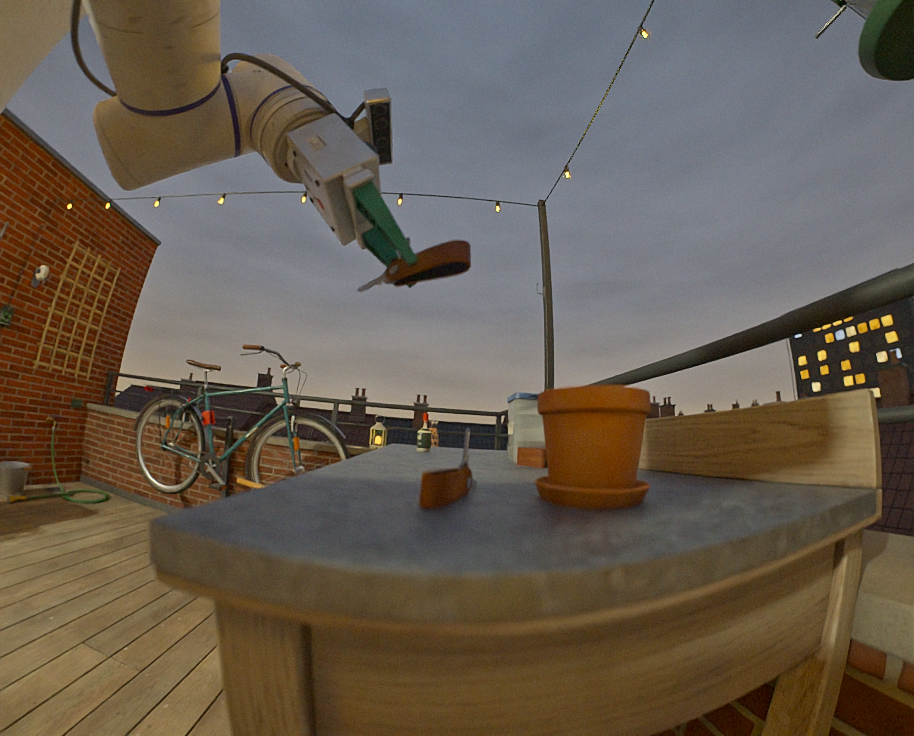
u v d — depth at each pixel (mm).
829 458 176
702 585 104
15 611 423
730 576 105
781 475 227
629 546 120
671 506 192
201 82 163
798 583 131
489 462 602
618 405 208
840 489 152
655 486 289
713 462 329
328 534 124
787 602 127
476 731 103
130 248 2262
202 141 219
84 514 1288
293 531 119
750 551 108
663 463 428
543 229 1659
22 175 992
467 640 115
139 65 115
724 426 319
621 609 100
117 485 1843
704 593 103
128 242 2217
